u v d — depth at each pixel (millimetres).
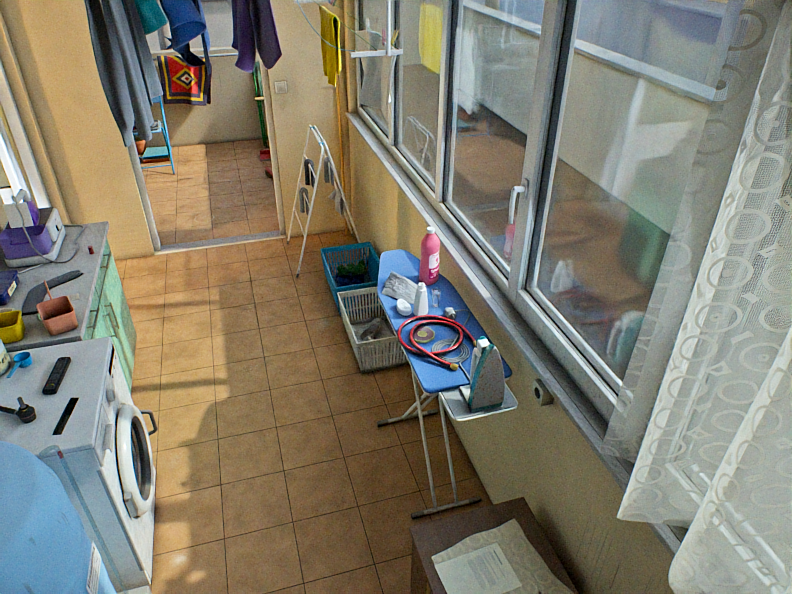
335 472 2858
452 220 2777
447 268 2802
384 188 3721
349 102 4315
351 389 3344
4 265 2791
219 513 2662
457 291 2718
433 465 2897
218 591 2359
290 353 3606
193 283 4256
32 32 3581
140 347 3645
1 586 1316
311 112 4346
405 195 3166
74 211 4239
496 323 2338
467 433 2904
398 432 3076
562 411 1925
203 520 2631
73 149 4012
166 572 2424
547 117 1823
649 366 1412
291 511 2674
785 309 1054
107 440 2011
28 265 2772
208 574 2418
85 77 3798
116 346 3038
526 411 2196
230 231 4924
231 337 3734
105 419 2080
